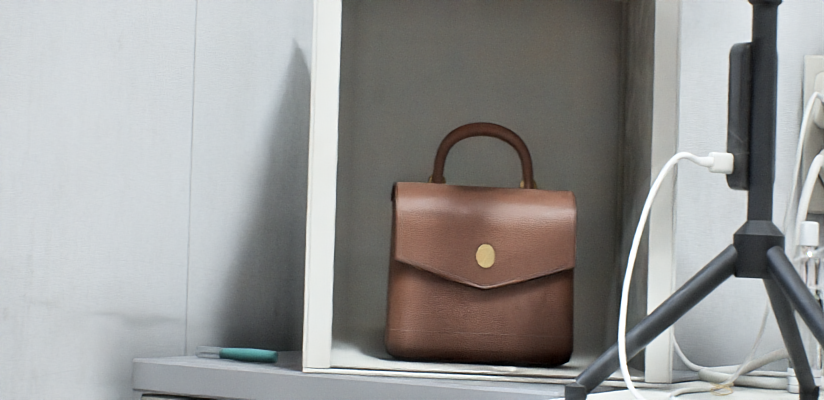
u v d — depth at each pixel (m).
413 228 1.795
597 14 2.004
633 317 1.915
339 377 1.686
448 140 1.829
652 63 1.848
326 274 1.701
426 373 1.706
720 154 1.513
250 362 1.801
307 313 1.700
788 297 1.480
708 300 2.006
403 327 1.800
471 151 1.995
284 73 2.047
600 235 1.999
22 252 1.666
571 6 2.003
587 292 1.990
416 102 1.994
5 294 1.647
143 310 1.829
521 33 2.000
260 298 2.014
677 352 1.962
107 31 1.769
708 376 1.819
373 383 1.672
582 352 1.946
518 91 1.999
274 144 2.032
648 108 1.864
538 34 2.001
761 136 1.510
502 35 1.999
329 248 1.701
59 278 1.713
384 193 1.990
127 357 1.807
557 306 1.811
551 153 1.999
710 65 2.011
